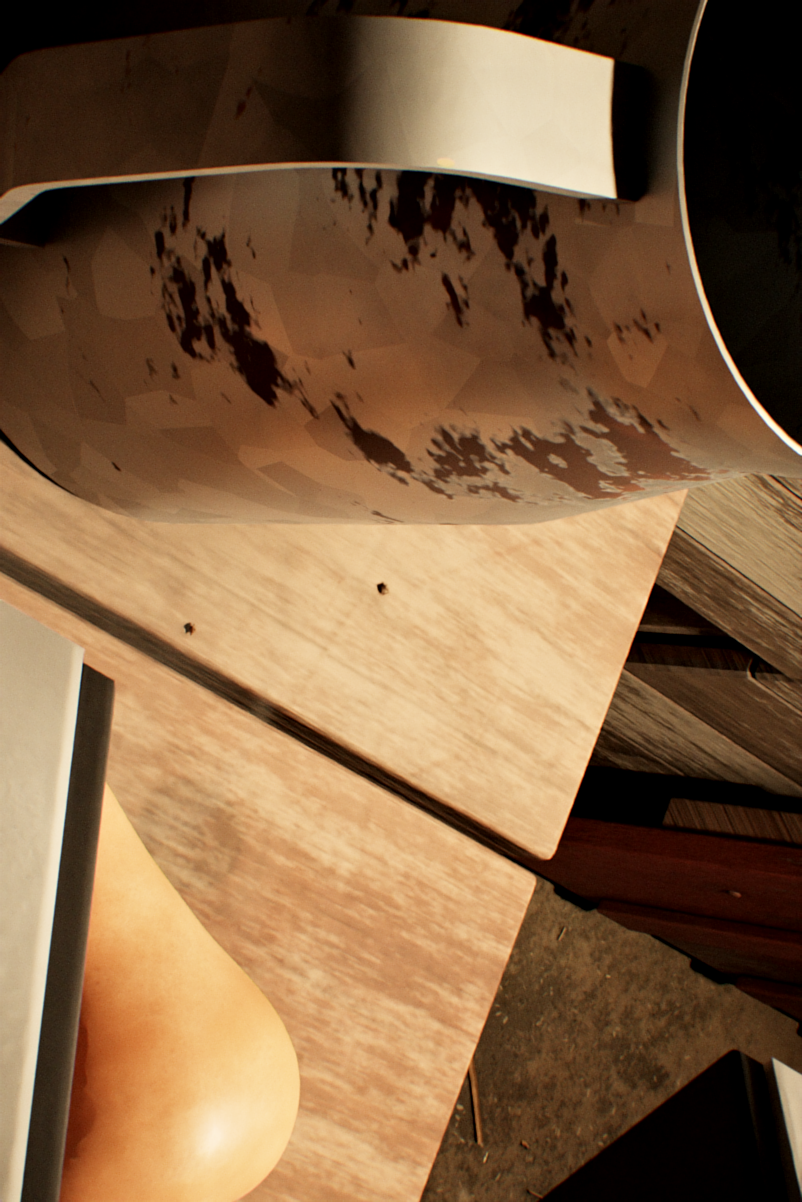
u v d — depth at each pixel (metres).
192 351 0.504
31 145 0.427
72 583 0.586
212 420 0.514
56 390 0.542
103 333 0.520
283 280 0.477
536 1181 1.932
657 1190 0.113
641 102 0.421
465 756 0.668
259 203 0.477
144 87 0.409
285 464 0.514
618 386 0.450
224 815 0.617
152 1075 0.530
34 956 0.086
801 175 0.540
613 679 0.703
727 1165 0.110
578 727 0.695
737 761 1.643
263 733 0.624
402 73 0.389
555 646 0.688
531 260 0.445
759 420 0.432
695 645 1.501
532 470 0.483
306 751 0.634
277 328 0.483
